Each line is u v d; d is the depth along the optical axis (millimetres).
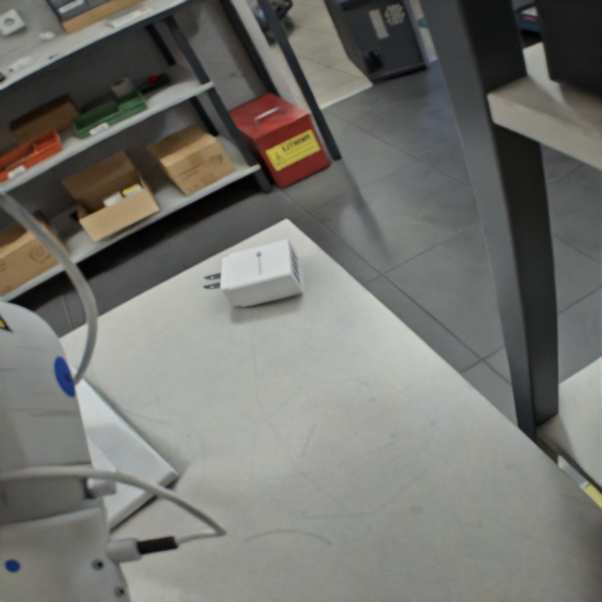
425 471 338
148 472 386
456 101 235
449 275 1652
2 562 190
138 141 2349
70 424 226
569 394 445
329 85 2813
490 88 214
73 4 1761
